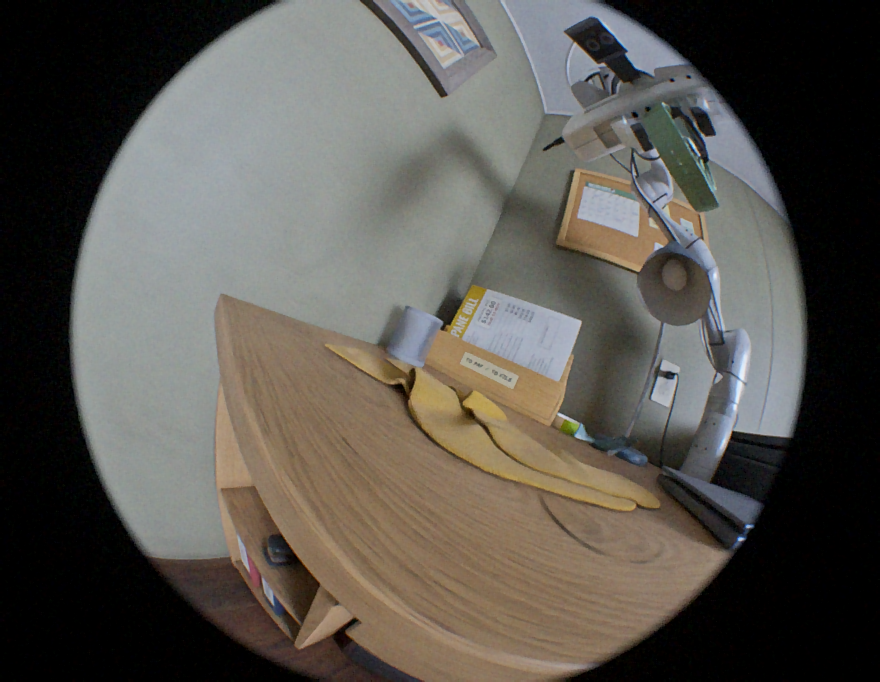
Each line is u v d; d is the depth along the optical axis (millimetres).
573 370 534
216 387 228
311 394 123
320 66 140
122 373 78
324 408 116
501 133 557
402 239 445
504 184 689
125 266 67
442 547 54
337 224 320
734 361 165
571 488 121
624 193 524
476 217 628
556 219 643
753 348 202
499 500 95
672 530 60
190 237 145
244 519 187
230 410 86
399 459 103
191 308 175
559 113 714
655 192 286
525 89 548
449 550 53
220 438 210
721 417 165
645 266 240
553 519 84
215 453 203
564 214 617
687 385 353
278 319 244
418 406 188
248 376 96
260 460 59
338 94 196
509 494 104
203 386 209
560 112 712
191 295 171
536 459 156
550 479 129
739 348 158
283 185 222
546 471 137
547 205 668
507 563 50
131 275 80
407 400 206
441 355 513
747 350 142
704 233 344
